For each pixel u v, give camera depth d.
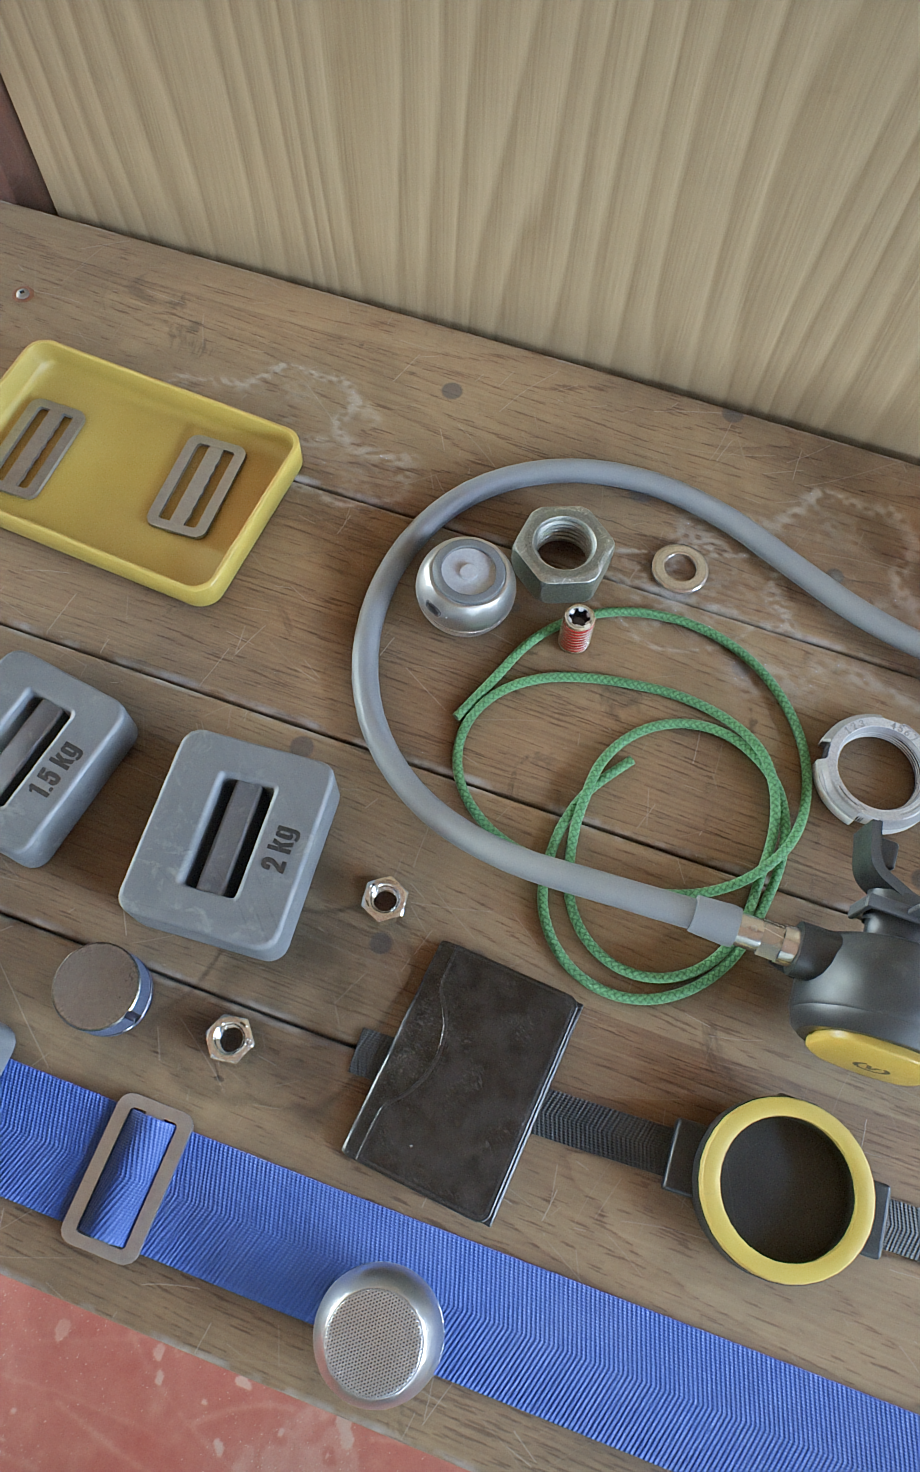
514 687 0.522
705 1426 0.404
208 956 0.473
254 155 0.563
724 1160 0.435
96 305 0.619
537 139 0.496
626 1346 0.414
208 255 0.645
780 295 0.528
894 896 0.427
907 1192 0.440
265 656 0.531
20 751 0.483
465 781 0.511
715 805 0.506
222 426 0.579
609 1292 0.423
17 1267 0.422
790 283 0.519
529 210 0.534
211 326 0.614
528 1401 0.406
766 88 0.438
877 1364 0.415
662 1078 0.456
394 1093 0.445
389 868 0.490
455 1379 0.409
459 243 0.569
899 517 0.572
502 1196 0.432
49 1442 1.084
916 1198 0.439
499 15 0.449
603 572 0.542
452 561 0.513
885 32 0.403
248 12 0.488
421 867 0.491
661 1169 0.438
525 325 0.607
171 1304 0.419
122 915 0.479
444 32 0.464
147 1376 1.109
